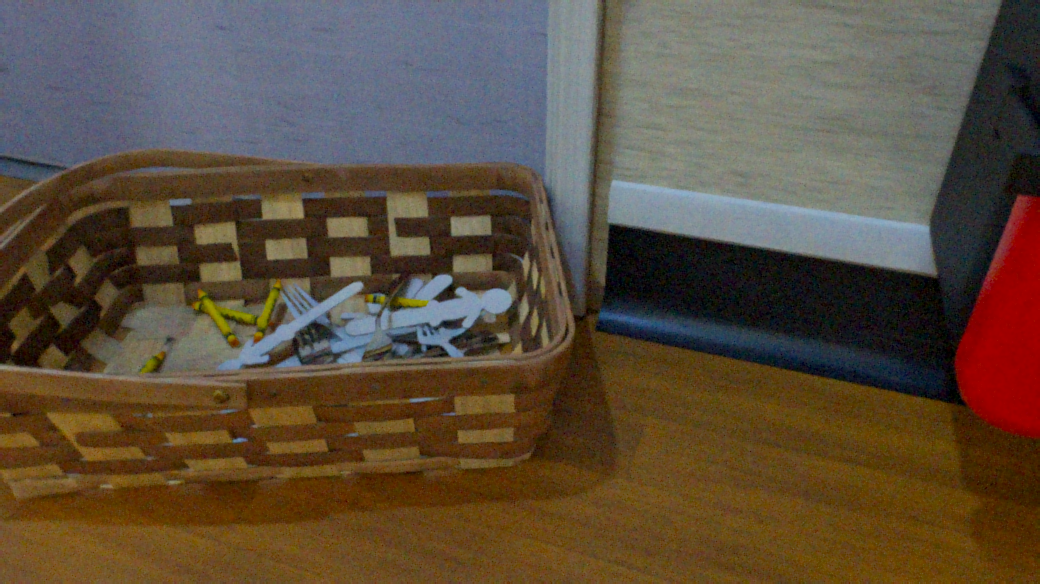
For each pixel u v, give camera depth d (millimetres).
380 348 631
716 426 607
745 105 595
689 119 616
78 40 894
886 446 588
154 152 704
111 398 448
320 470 548
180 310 737
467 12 712
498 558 501
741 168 622
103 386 443
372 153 833
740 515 531
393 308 710
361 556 502
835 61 557
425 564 497
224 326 695
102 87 920
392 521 527
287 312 734
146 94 901
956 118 549
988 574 490
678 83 604
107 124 949
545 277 579
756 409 623
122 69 894
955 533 518
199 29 827
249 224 732
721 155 623
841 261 626
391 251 745
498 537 515
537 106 737
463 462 553
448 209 735
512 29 706
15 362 591
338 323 721
